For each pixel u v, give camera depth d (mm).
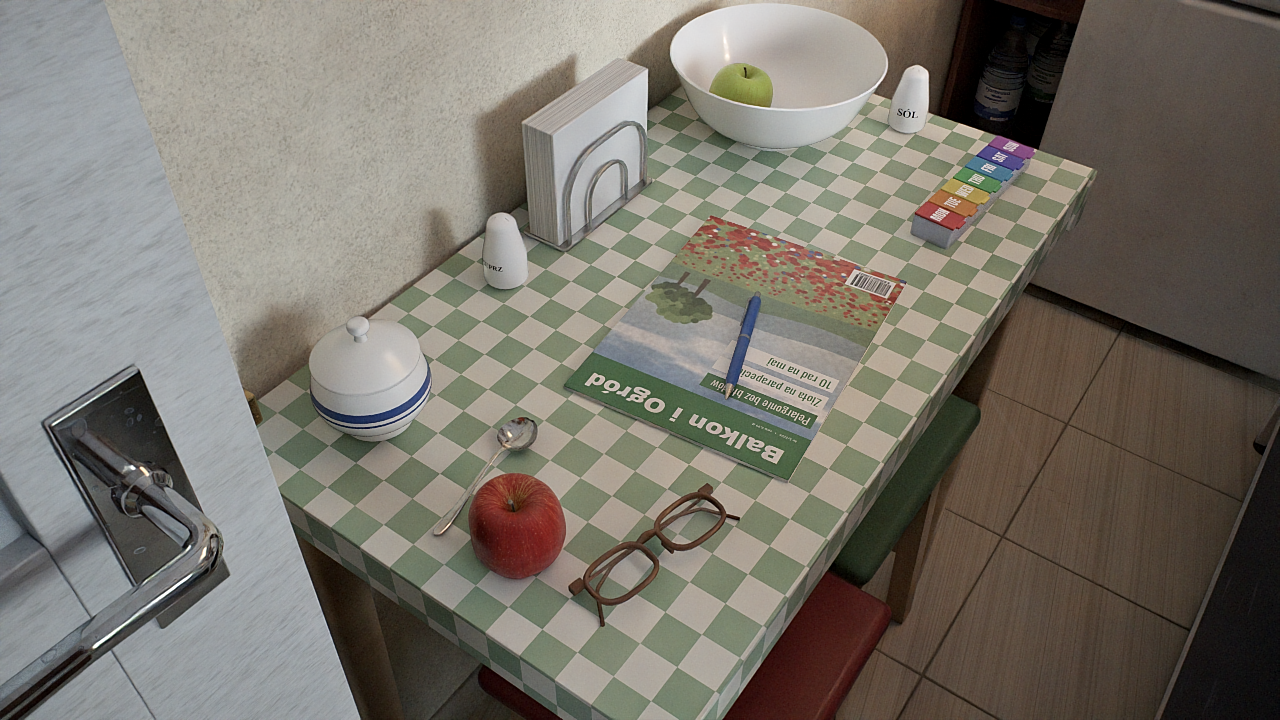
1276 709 1251
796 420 867
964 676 1537
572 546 781
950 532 1720
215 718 595
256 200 803
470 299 976
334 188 865
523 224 1057
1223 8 1622
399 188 930
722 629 733
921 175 1125
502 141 1024
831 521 799
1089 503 1765
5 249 378
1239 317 1886
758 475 831
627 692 698
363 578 814
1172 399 1938
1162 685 1530
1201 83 1699
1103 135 1842
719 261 1013
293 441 851
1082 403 1929
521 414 874
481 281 994
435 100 921
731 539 787
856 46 1177
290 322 888
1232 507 1762
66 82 369
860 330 945
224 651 576
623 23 1112
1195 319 1938
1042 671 1544
